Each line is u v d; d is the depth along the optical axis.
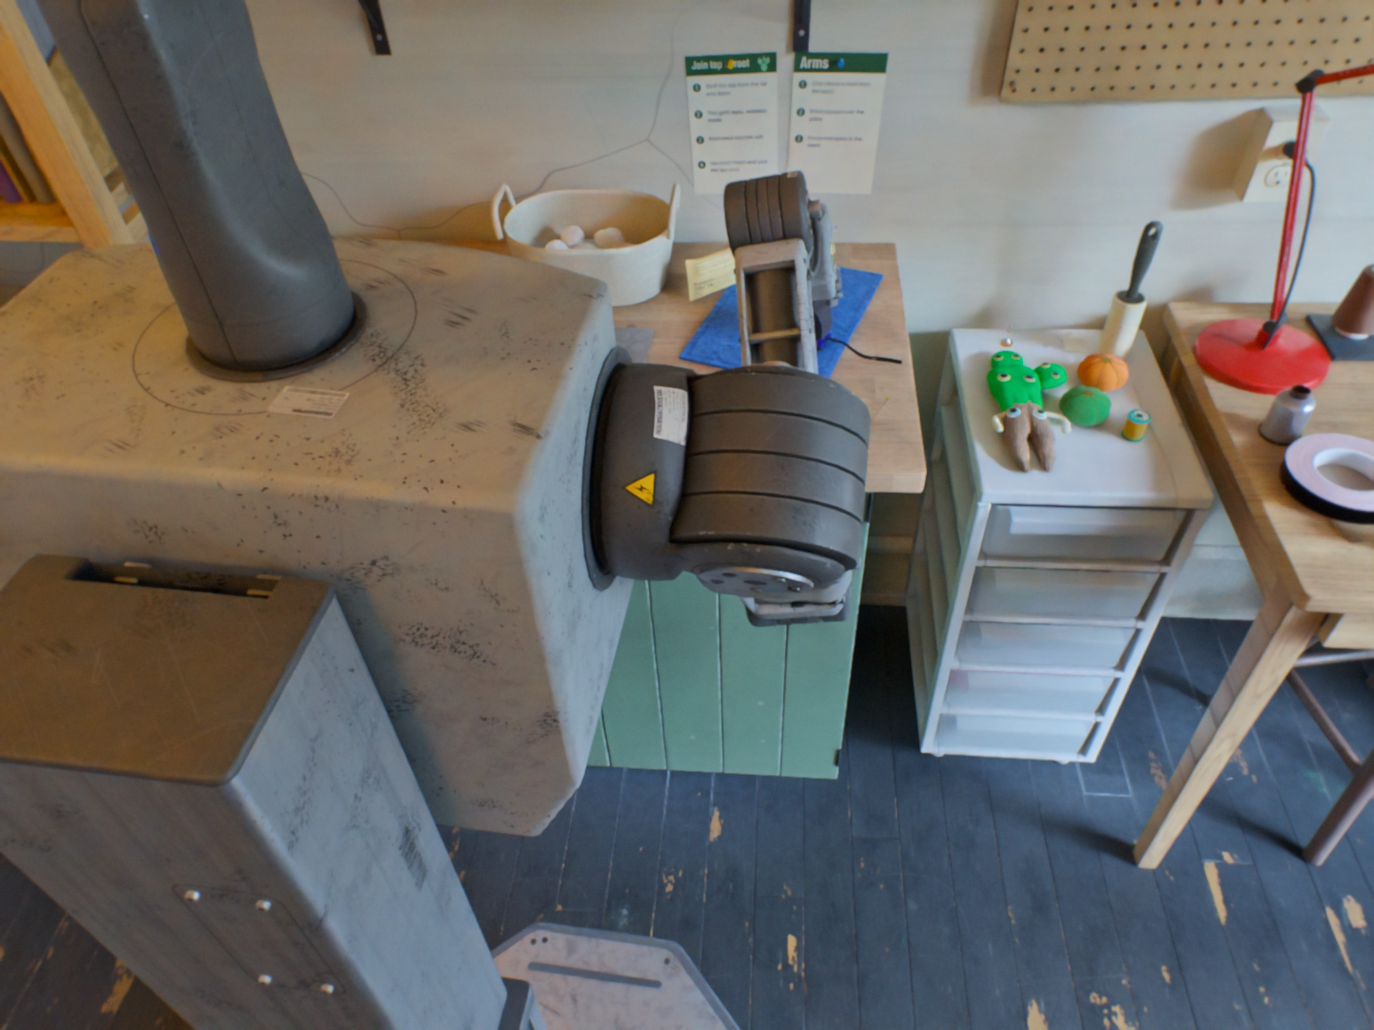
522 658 0.441
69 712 0.356
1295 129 1.339
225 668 0.367
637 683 1.580
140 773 0.339
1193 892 1.651
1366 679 1.928
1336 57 1.298
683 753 1.713
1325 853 1.657
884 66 1.369
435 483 0.381
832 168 1.476
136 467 0.397
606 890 1.691
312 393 0.425
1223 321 1.484
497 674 0.453
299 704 0.378
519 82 1.427
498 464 0.388
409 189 1.559
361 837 0.441
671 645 1.503
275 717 0.362
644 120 1.450
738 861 1.717
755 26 1.348
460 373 0.432
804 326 0.835
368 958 0.460
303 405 0.419
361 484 0.384
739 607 1.427
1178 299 1.581
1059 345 1.569
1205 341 1.449
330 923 0.420
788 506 0.452
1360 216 1.466
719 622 1.457
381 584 0.419
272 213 0.413
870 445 1.192
